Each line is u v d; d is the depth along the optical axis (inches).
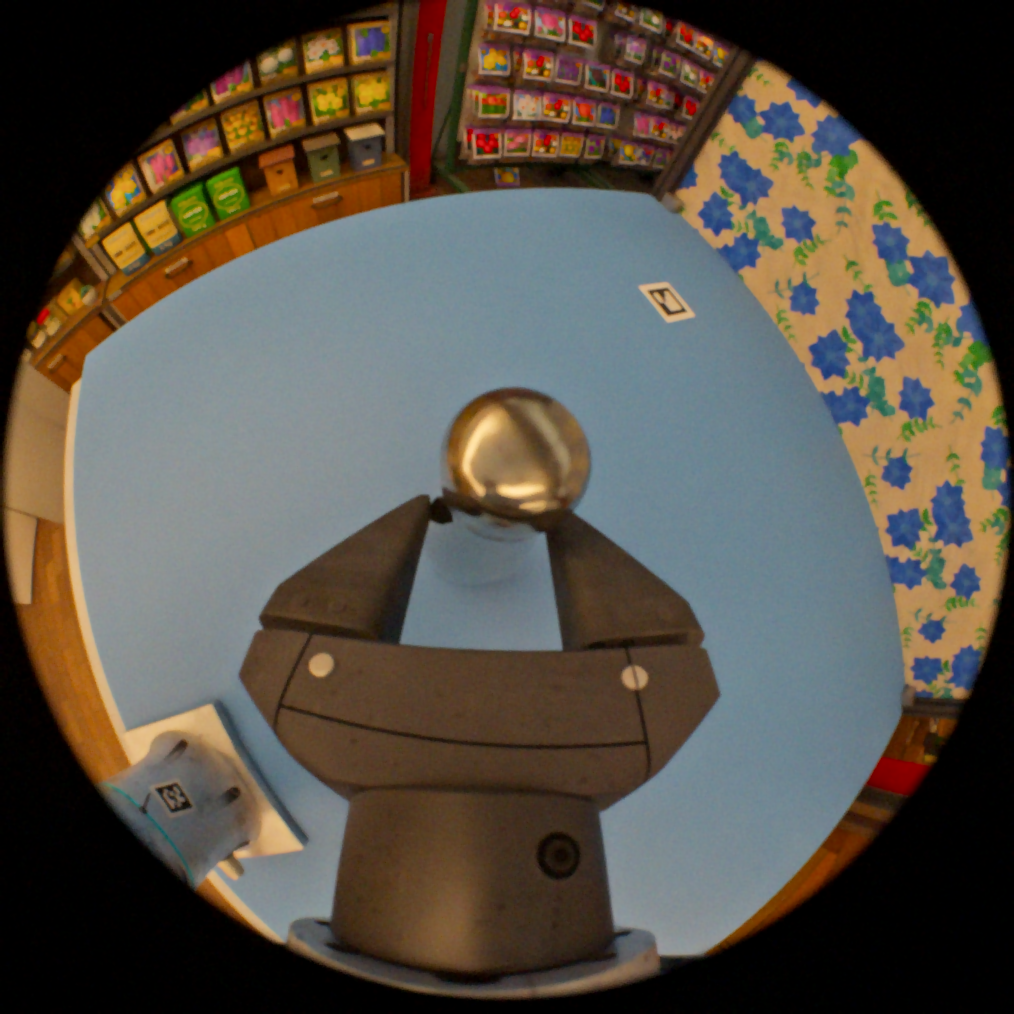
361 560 4.00
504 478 3.25
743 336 20.27
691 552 14.84
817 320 18.54
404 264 16.28
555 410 3.56
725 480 16.31
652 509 14.99
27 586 21.27
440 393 14.57
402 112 37.24
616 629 3.24
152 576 10.03
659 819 11.12
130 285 28.31
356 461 13.17
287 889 7.05
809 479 18.06
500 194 19.74
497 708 2.28
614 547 4.65
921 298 9.64
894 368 14.00
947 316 8.28
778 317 21.72
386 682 2.37
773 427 18.36
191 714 8.49
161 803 4.44
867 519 19.03
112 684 7.92
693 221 23.68
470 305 16.15
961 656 10.41
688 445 16.35
